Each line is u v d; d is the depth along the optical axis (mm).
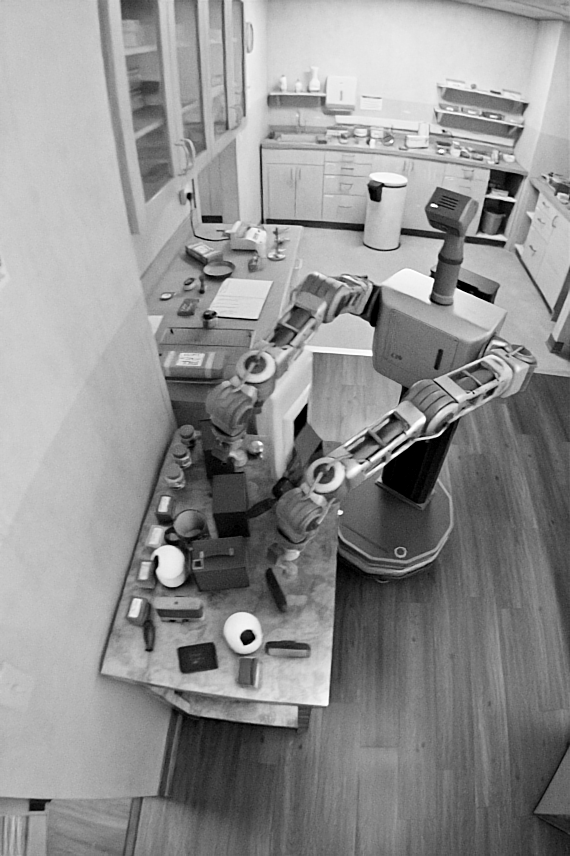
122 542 1091
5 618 609
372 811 1331
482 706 1599
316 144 3762
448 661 1735
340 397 2765
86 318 837
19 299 615
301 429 1140
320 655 962
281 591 994
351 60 3548
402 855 1211
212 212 4369
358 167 3907
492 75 3486
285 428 1049
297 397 1063
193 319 1732
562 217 3170
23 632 656
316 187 4091
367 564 1852
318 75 3685
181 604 960
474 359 1128
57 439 774
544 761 1422
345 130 3963
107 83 738
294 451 1188
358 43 3411
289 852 1219
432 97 3752
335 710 1599
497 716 1567
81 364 840
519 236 4202
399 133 4064
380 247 4121
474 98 3697
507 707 1590
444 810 1323
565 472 2428
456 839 1241
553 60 2876
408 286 1191
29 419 680
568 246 3106
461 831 1262
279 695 897
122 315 1000
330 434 2563
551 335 3192
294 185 4087
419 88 3698
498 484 2362
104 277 886
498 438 2587
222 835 1249
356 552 1819
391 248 4147
